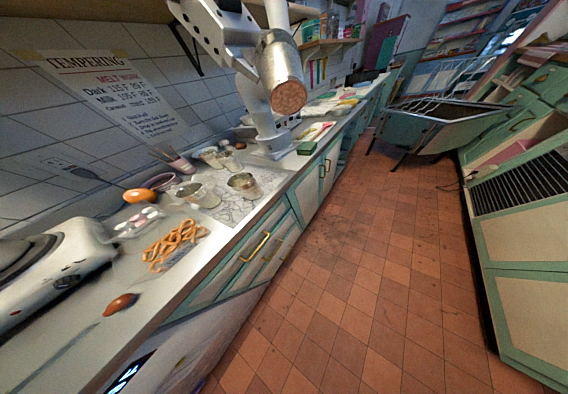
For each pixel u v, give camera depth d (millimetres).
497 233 682
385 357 598
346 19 1115
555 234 505
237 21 147
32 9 257
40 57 296
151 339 237
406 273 803
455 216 997
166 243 270
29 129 319
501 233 666
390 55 1670
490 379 518
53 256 255
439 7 2349
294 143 554
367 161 1705
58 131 349
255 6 438
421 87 3053
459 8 2273
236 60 161
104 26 340
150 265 256
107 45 354
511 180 758
